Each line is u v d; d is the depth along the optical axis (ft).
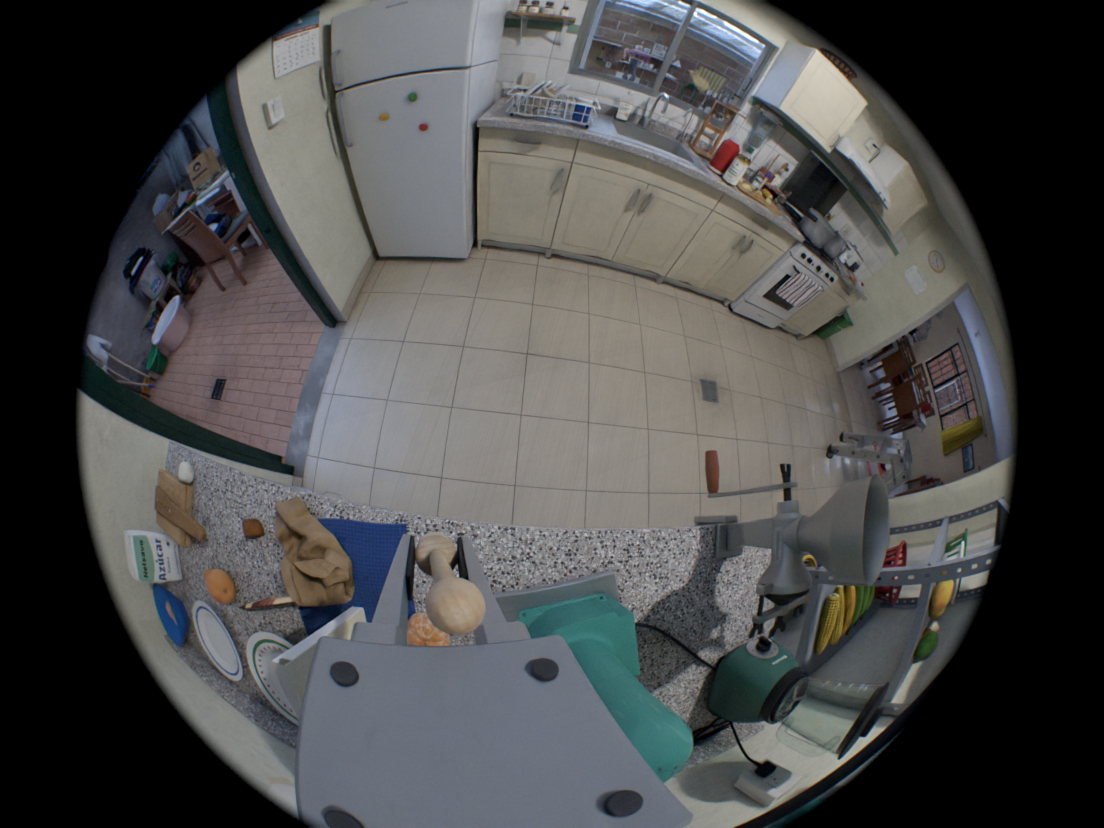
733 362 5.706
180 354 3.222
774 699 0.690
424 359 4.473
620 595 1.271
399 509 3.749
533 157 3.300
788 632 2.286
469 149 3.002
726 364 5.636
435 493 3.918
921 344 6.322
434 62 1.349
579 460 4.433
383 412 4.105
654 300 5.755
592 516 4.212
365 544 1.132
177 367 3.124
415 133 2.397
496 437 4.316
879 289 4.424
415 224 4.076
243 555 0.912
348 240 3.709
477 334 4.766
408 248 4.615
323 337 4.252
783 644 2.041
